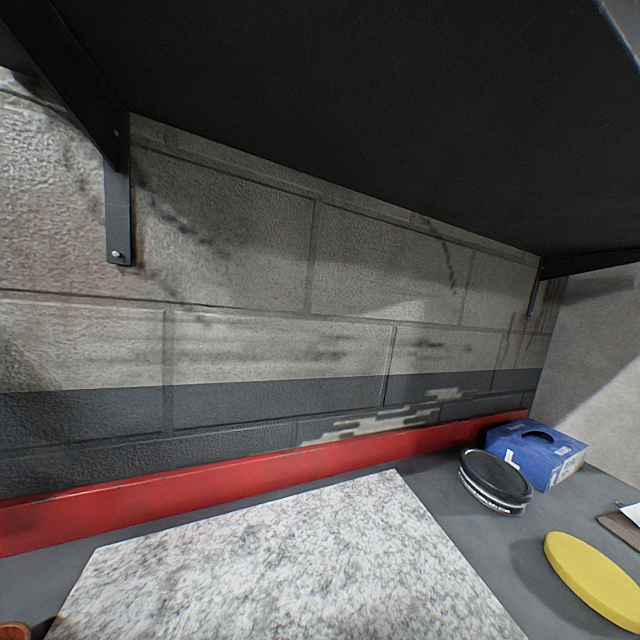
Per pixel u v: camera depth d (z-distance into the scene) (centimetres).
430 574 28.4
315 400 39.3
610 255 47.2
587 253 49.8
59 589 23.4
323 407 40.3
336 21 13.4
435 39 13.7
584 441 60.8
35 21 14.1
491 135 20.5
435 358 49.6
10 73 20.0
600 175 24.1
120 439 28.8
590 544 35.2
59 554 26.2
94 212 23.8
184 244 27.5
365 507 36.5
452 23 12.8
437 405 53.1
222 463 33.9
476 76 15.5
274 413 36.7
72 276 24.1
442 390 52.8
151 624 21.6
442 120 19.5
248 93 19.2
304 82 17.6
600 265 48.4
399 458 48.9
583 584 27.9
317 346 37.4
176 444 31.6
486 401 61.2
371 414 45.3
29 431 25.1
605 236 39.9
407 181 29.9
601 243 43.4
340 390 41.1
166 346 28.8
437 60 14.8
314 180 32.1
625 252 45.3
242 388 33.8
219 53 16.1
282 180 30.4
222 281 29.9
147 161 24.7
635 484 53.5
